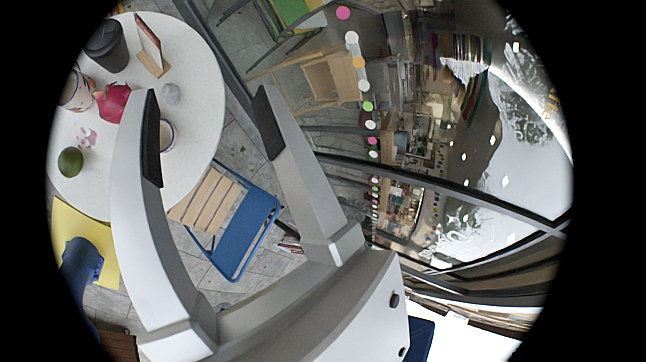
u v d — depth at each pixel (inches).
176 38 6.16
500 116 44.58
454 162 170.20
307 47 48.58
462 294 35.79
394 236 169.80
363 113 40.98
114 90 3.10
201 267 40.40
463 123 134.72
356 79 23.69
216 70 11.21
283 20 19.49
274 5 16.19
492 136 59.78
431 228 166.64
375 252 2.02
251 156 48.01
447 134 236.84
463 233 89.44
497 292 16.25
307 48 48.81
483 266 42.84
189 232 22.16
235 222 21.53
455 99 168.36
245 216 21.63
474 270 50.49
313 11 13.82
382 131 25.70
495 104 44.45
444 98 205.84
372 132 30.71
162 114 8.76
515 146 31.37
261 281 68.73
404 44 117.12
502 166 46.50
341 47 26.74
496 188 52.11
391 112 28.09
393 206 213.70
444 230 145.42
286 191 2.23
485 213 61.28
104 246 6.32
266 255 66.96
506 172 41.48
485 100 64.12
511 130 30.98
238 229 20.99
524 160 21.78
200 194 22.64
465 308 74.36
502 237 34.72
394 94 70.72
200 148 13.13
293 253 85.43
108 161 5.24
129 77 4.51
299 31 23.61
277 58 41.37
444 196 181.62
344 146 97.55
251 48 33.00
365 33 81.29
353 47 29.56
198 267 39.40
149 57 5.01
